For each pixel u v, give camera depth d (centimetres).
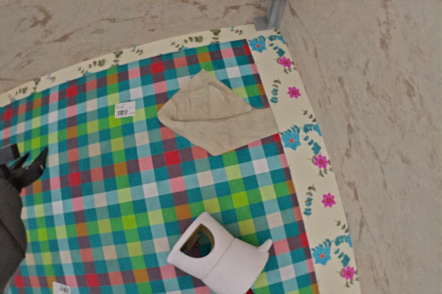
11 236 30.2
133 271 65.5
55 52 74.9
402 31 33.4
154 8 71.5
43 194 71.2
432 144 33.1
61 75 83.2
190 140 74.3
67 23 65.5
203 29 86.1
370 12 39.6
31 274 63.6
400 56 36.0
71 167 73.7
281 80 81.5
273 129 76.5
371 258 56.6
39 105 79.9
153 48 85.2
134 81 81.5
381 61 41.6
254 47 85.1
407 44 33.3
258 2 78.1
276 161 74.2
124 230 68.8
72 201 70.8
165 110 77.9
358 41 46.7
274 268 65.9
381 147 48.1
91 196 71.3
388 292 48.4
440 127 30.6
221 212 70.3
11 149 40.3
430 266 34.3
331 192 71.6
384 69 41.4
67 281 63.8
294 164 74.0
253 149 75.1
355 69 51.0
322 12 56.4
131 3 67.0
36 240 67.0
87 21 67.9
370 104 48.9
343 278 64.4
